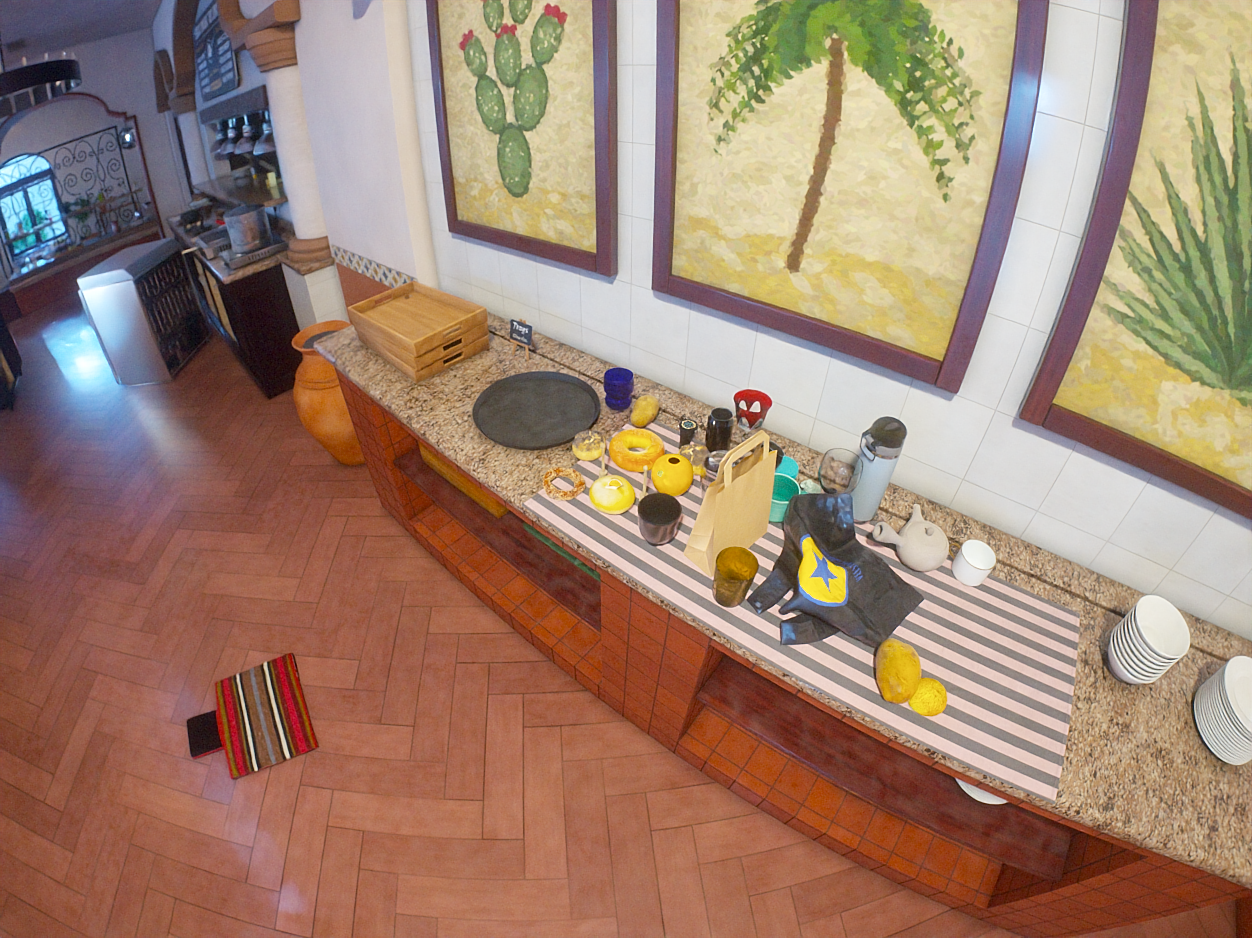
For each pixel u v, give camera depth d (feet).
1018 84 2.073
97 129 21.984
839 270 3.389
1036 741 1.861
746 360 4.336
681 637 3.433
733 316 4.244
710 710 4.606
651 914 3.138
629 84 3.922
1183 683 1.744
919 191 2.791
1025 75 2.023
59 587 5.469
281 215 11.259
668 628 3.494
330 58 6.267
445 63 5.131
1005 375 2.882
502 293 6.280
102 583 5.743
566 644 5.347
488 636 5.815
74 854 2.444
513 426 4.560
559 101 4.376
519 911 3.167
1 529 6.149
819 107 2.987
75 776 3.216
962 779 2.129
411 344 4.964
